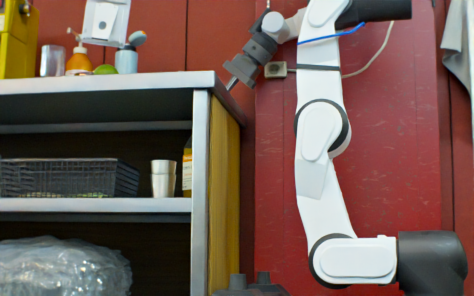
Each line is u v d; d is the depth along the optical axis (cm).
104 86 181.1
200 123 179.1
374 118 220.9
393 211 216.7
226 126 203.6
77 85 182.0
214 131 184.7
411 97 220.4
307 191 181.4
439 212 215.1
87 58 232.1
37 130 244.3
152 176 187.3
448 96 232.2
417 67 221.5
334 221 179.9
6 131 245.7
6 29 214.3
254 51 214.6
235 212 218.7
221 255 193.1
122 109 220.2
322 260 174.2
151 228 234.2
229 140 208.7
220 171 193.1
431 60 221.2
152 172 188.0
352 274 172.5
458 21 221.7
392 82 221.7
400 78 221.5
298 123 180.6
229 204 207.5
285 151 222.9
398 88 221.2
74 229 237.3
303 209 181.7
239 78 216.3
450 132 231.3
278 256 219.3
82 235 236.7
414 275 172.2
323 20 183.0
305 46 184.8
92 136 240.6
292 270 218.1
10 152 243.6
